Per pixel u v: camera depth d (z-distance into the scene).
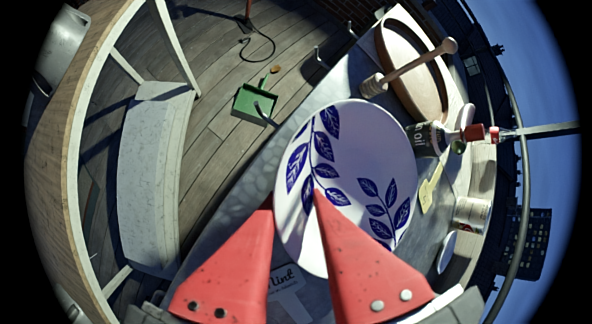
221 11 0.900
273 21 1.051
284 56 1.069
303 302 0.126
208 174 0.870
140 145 0.532
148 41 0.687
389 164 0.149
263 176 0.123
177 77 0.805
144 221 0.513
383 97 0.173
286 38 1.082
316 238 0.117
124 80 0.633
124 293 0.461
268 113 1.008
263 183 0.122
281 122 1.038
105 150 0.581
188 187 0.821
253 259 0.059
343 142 0.133
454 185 0.248
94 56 0.082
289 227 0.100
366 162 0.144
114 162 0.615
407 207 0.143
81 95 0.083
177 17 0.764
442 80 0.223
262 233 0.075
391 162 0.149
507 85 0.324
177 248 0.651
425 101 0.199
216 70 0.901
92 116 0.506
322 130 0.116
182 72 0.554
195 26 0.831
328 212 0.089
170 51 0.397
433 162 0.211
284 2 1.095
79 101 0.082
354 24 1.156
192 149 0.842
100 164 0.554
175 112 0.686
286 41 1.080
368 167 0.145
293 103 1.073
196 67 0.852
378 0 0.814
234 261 0.057
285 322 0.118
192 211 0.818
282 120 1.041
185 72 0.557
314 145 0.116
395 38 0.189
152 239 0.519
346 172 0.137
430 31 0.756
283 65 1.063
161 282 0.615
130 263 0.489
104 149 0.575
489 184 0.245
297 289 0.123
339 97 0.150
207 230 0.105
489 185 0.244
